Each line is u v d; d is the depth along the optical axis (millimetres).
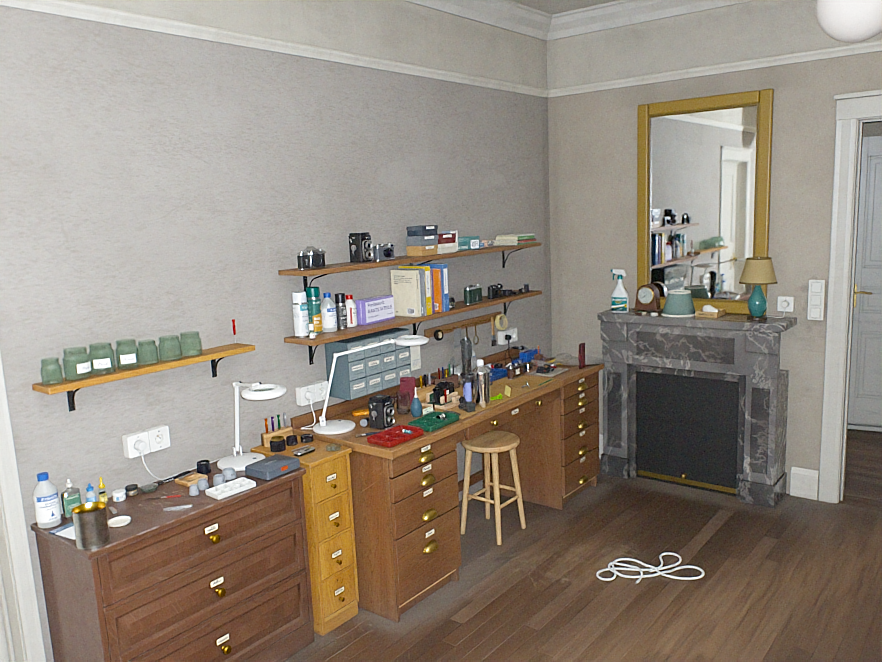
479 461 4597
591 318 4973
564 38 4768
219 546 2660
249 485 2741
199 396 2992
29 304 2457
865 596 3231
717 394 4323
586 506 4308
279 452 3113
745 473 4244
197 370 2976
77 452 2619
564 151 4897
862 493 4324
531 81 4743
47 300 2501
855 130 3848
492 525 4106
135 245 2732
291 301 3330
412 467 3150
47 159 2468
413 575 3210
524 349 4658
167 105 2791
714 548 3729
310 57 3306
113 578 2359
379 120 3686
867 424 5401
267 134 3160
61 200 2513
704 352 4271
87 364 2514
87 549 2293
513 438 3940
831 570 3464
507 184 4615
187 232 2896
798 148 4035
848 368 4099
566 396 4176
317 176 3396
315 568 3054
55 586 2488
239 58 3023
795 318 4153
